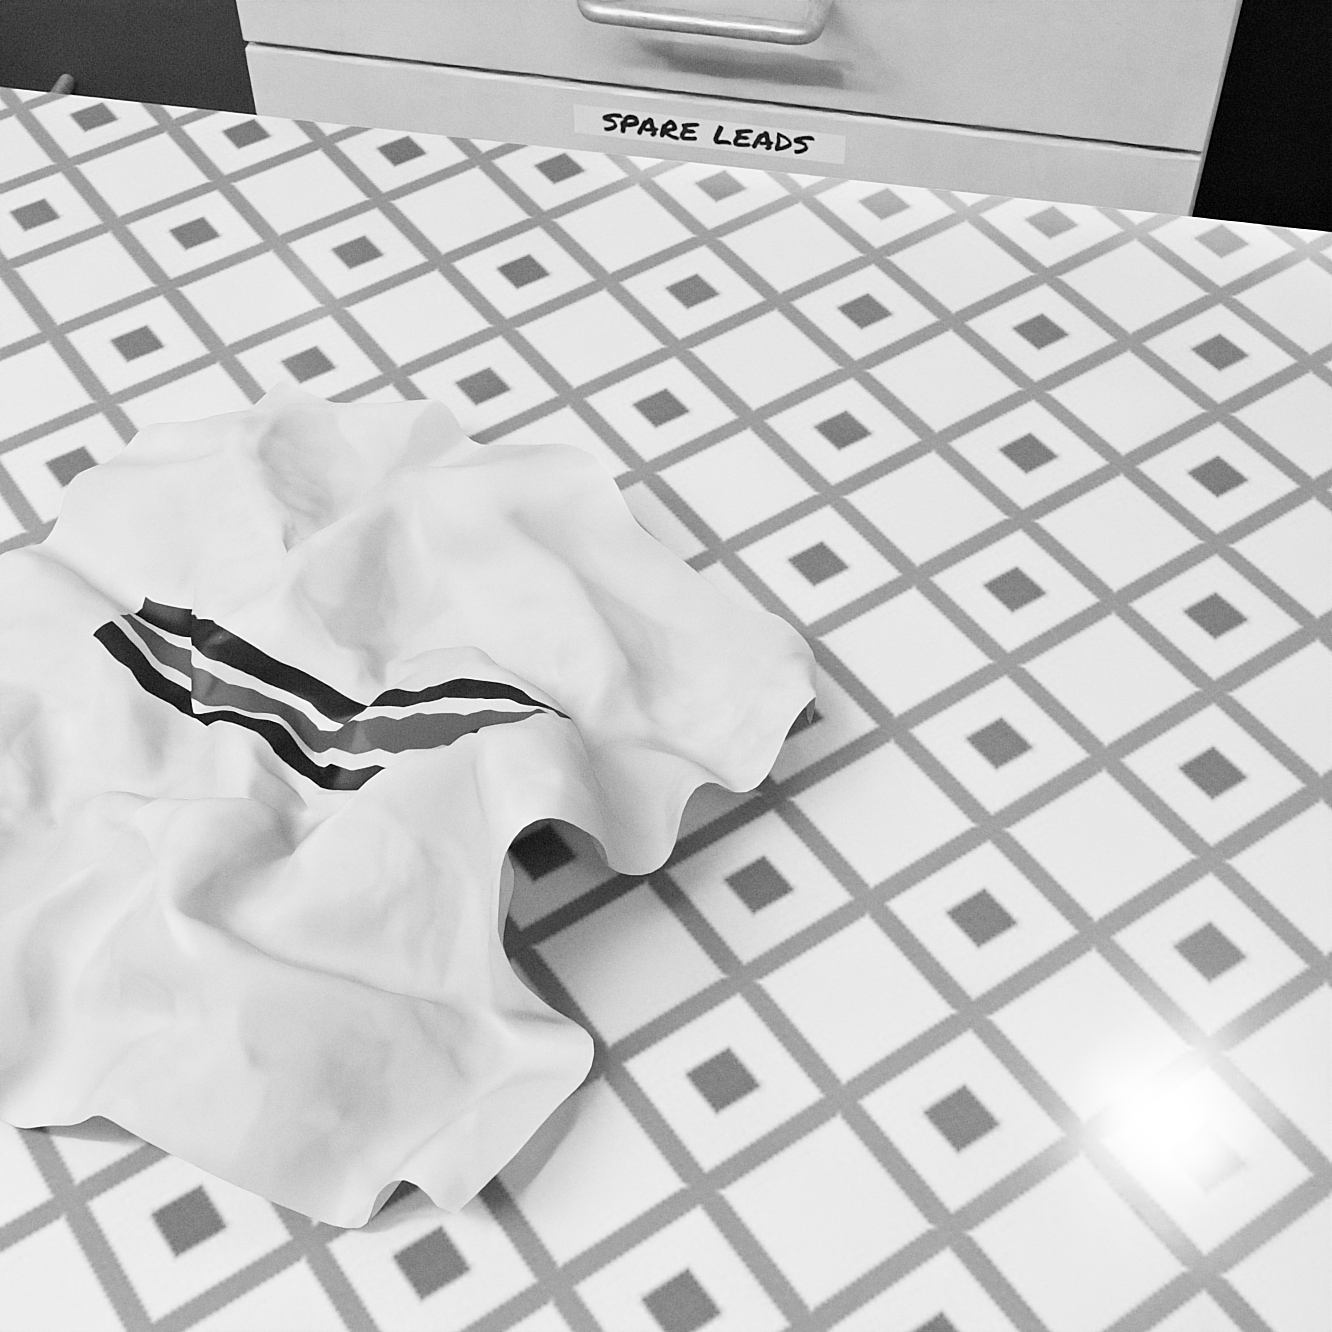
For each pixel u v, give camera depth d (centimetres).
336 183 67.7
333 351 62.4
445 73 98.8
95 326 63.1
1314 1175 45.1
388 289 64.2
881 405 60.8
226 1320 43.0
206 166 68.3
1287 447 59.7
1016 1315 43.1
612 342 62.6
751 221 66.4
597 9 90.4
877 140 96.8
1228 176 163.5
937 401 60.9
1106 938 49.0
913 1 91.0
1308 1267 43.8
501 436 60.0
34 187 67.5
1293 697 53.7
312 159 68.5
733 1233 44.3
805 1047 47.1
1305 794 51.7
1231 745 52.7
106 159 68.5
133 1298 43.3
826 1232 44.3
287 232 66.0
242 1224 44.4
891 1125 45.9
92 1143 45.6
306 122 69.8
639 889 49.9
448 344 62.6
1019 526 57.7
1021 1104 46.2
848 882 50.0
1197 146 93.7
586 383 61.5
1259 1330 42.9
